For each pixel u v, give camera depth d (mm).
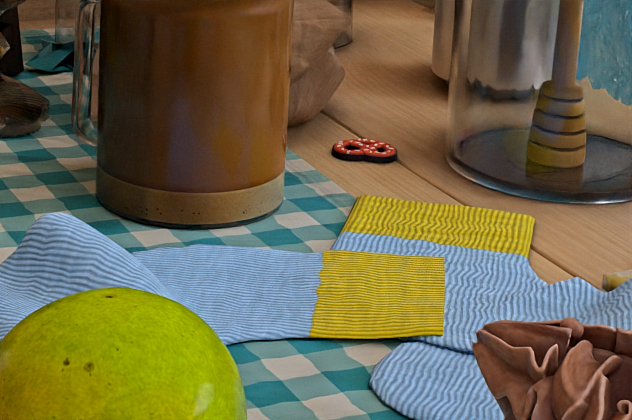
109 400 444
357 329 622
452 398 575
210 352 465
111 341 452
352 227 720
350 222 726
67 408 444
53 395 446
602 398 470
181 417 448
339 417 565
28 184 760
